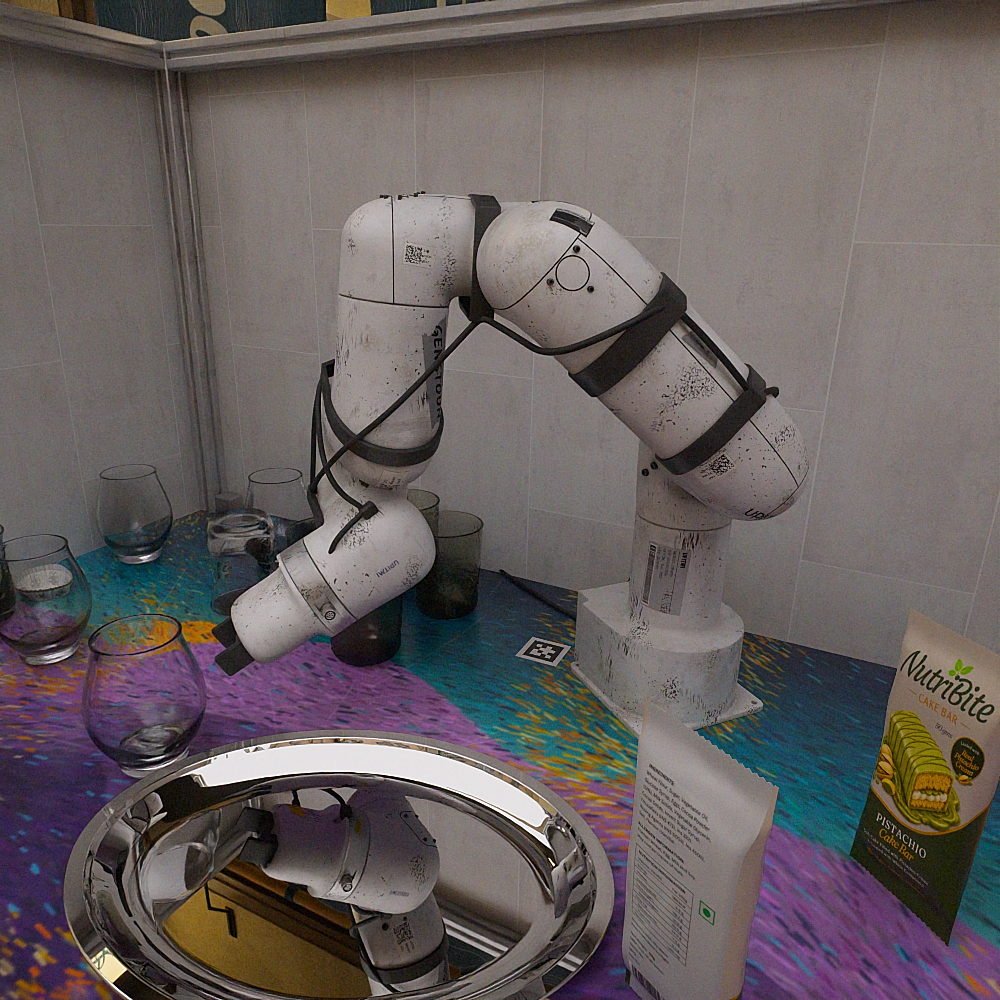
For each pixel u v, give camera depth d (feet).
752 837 1.069
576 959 1.417
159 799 1.831
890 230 2.170
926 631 1.518
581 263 1.454
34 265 2.862
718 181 2.342
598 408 2.737
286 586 1.910
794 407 2.426
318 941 1.518
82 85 2.902
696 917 1.164
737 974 1.170
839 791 1.953
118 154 3.075
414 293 1.712
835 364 2.335
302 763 1.979
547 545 3.000
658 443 1.636
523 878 1.673
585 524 2.895
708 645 2.133
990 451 2.210
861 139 2.141
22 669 2.415
